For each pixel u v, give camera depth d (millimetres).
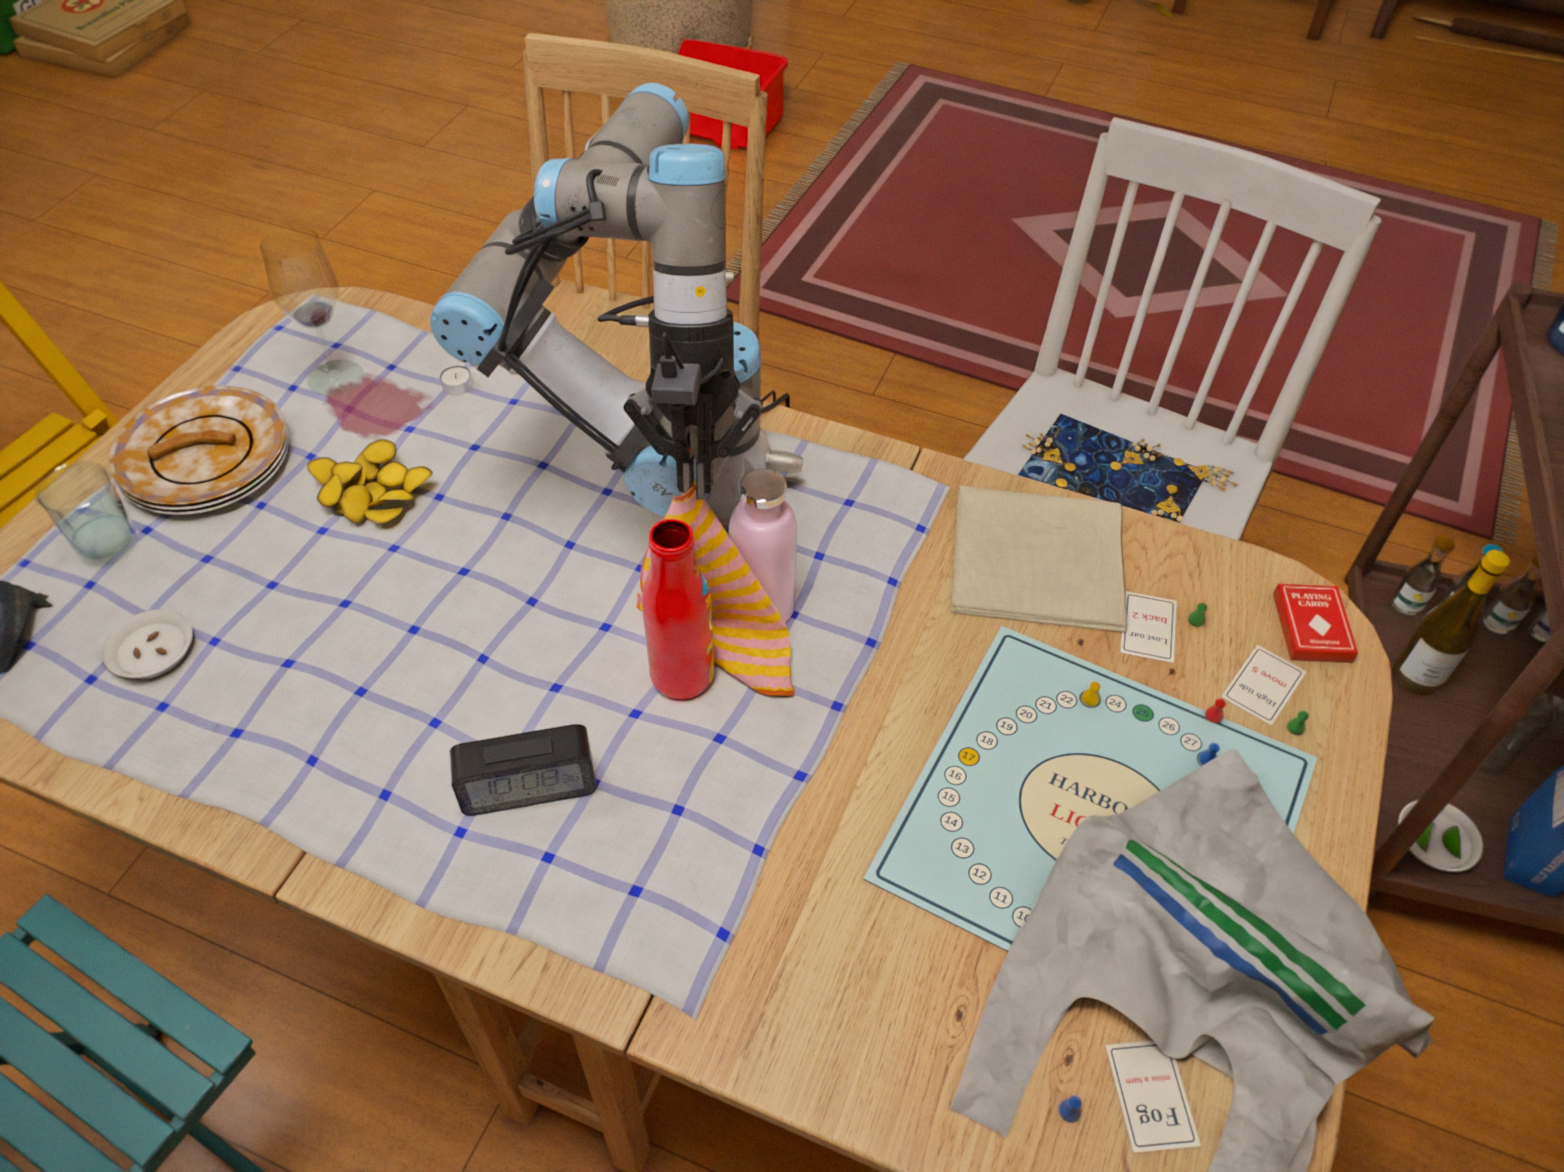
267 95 3449
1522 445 1597
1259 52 3653
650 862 1172
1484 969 1883
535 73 1929
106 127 3338
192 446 1484
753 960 1112
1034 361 2757
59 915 1438
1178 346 1903
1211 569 1411
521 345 1211
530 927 1129
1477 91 3523
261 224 3065
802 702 1288
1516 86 3543
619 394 1246
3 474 1890
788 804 1212
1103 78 3550
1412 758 1971
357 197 3142
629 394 1249
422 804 1208
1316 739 1268
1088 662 1323
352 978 1857
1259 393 2697
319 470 1451
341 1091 1754
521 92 3472
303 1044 1795
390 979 1857
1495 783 1944
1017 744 1257
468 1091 1755
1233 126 3393
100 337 2787
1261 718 1283
